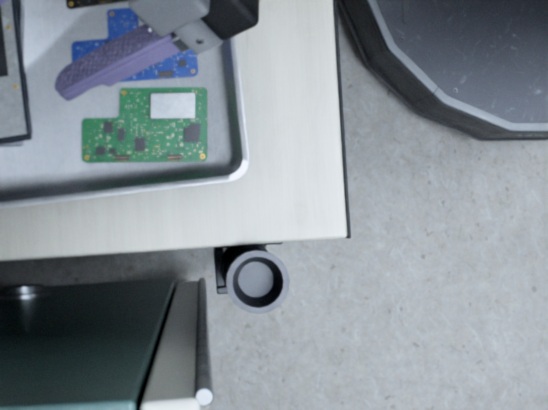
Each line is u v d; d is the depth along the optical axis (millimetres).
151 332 958
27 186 832
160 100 849
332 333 1791
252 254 847
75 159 841
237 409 1758
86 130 839
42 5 834
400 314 1815
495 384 1849
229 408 1755
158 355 827
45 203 838
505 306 1853
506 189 1852
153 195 856
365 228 1802
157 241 857
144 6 564
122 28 845
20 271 1684
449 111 1622
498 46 1587
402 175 1814
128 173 849
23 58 824
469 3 1578
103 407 617
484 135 1720
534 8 1599
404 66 1562
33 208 835
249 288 878
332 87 886
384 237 1809
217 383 1751
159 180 837
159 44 633
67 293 1476
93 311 1187
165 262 1734
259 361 1766
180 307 1215
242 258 845
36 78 834
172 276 1736
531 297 1862
